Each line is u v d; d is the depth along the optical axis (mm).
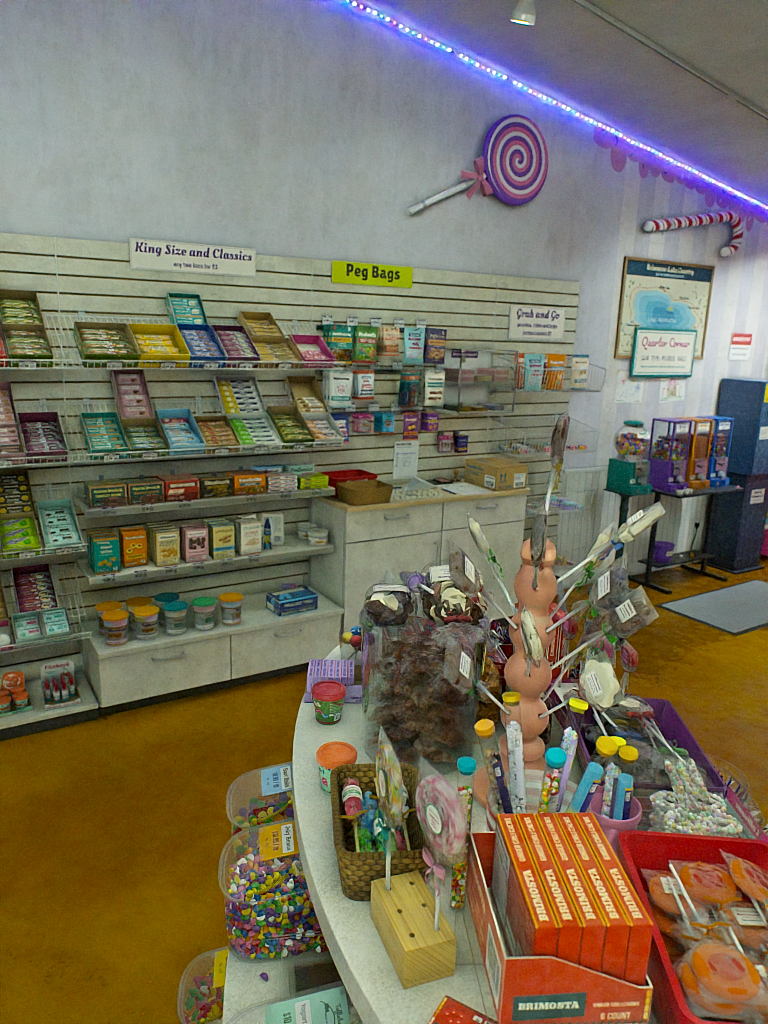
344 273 3921
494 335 4526
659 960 702
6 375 3213
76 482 3468
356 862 905
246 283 3669
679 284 5291
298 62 3589
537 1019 655
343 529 3814
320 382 3992
